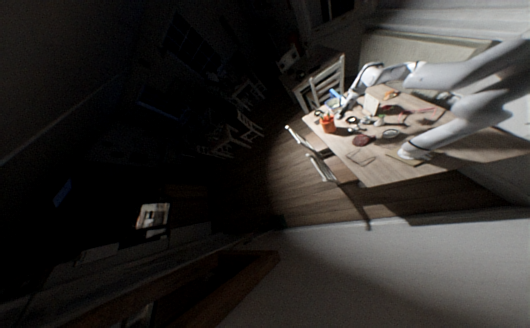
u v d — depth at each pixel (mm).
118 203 6682
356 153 943
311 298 441
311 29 1565
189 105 5101
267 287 555
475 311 297
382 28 1196
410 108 833
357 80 570
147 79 4058
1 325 697
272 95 3089
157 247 2027
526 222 632
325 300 420
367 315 341
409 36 1007
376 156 862
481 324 271
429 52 940
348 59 1715
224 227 2607
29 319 649
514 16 649
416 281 418
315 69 1481
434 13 865
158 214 2381
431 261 498
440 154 689
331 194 1568
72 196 4938
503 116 315
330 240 966
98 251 1592
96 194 5630
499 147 586
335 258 680
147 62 3665
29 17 946
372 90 1019
